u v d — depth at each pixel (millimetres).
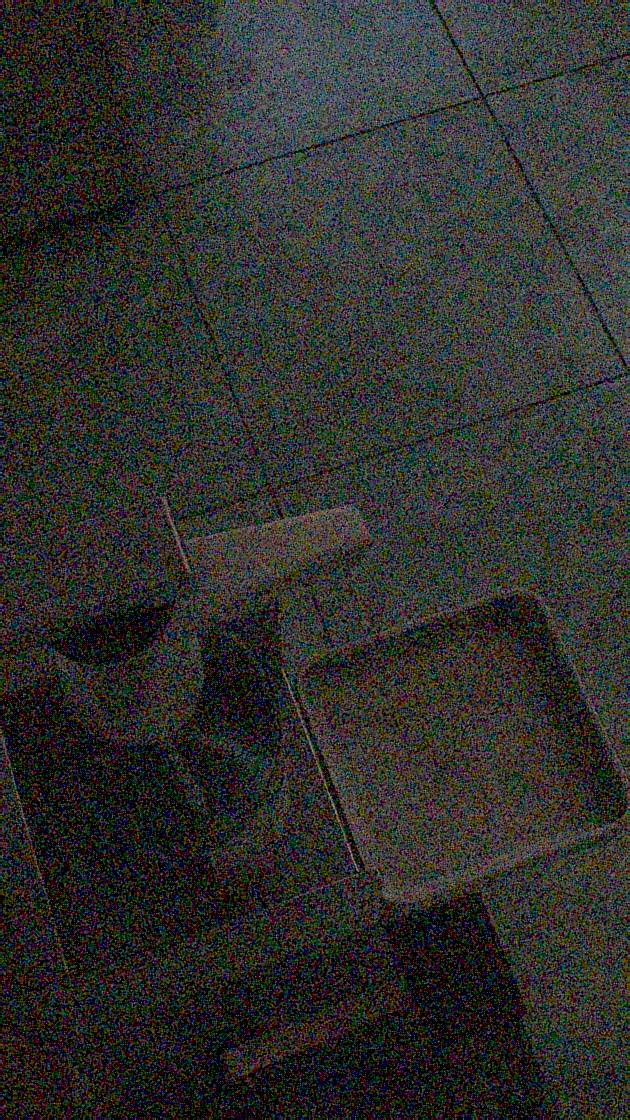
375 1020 1133
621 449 1477
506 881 1295
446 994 1110
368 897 452
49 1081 1038
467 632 564
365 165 1636
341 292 1564
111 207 1619
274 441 1489
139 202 1620
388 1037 1236
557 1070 1228
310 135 1656
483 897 1290
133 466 1479
